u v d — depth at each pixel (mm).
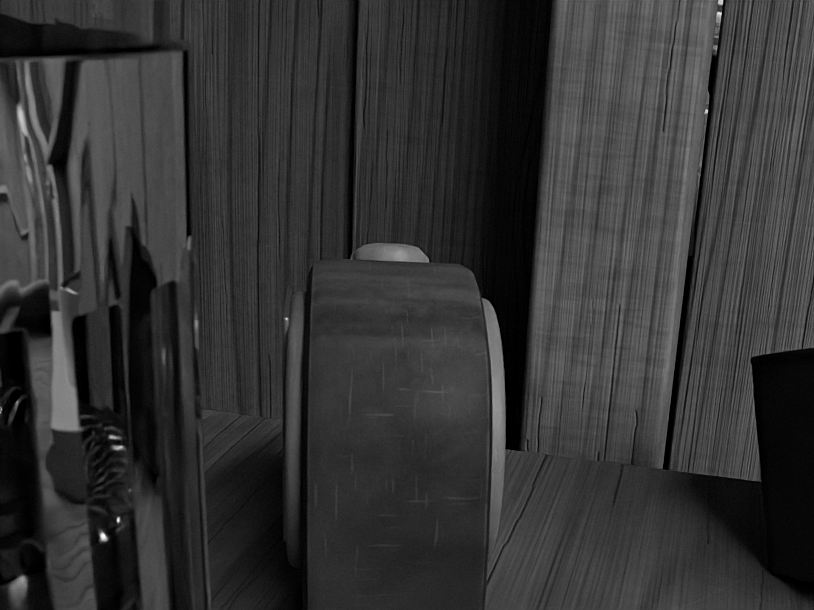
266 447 281
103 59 95
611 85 307
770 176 383
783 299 397
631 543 254
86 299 99
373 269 202
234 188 395
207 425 289
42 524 101
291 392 183
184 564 126
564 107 310
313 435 178
